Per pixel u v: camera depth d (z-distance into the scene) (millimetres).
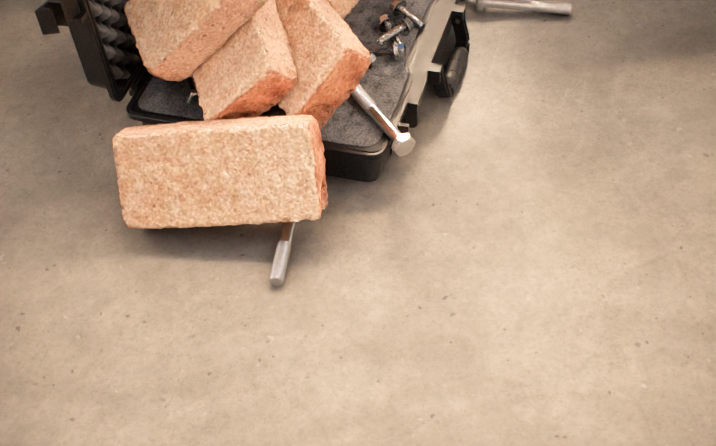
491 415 1169
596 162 1393
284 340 1245
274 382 1210
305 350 1234
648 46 1527
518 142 1422
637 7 1581
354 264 1309
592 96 1469
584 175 1380
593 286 1269
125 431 1180
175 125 1320
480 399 1182
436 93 1463
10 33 1620
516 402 1177
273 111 1395
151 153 1300
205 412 1190
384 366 1215
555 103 1465
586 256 1298
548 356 1212
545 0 1602
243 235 1347
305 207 1287
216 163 1291
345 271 1303
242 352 1237
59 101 1520
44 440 1179
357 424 1170
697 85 1472
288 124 1268
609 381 1187
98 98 1520
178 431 1177
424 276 1292
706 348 1207
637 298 1255
